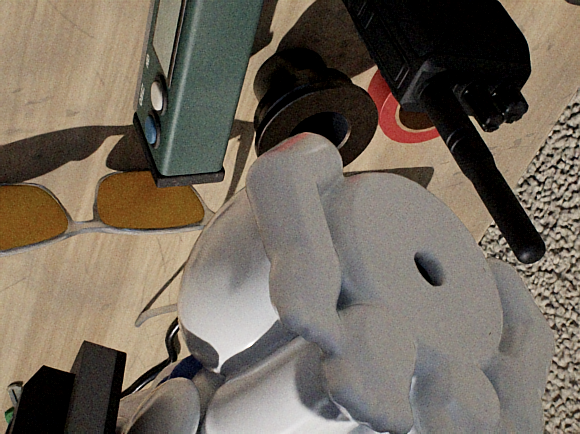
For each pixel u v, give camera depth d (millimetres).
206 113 496
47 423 159
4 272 617
